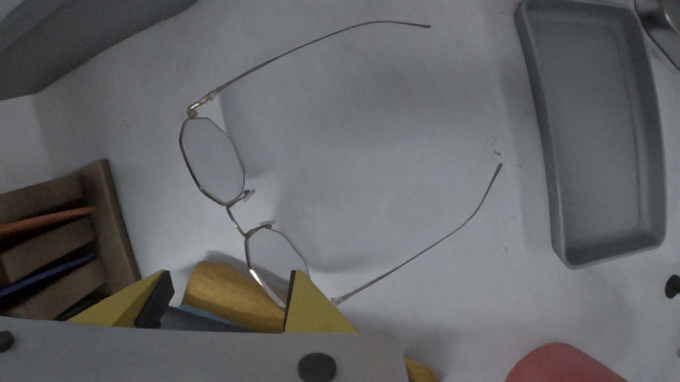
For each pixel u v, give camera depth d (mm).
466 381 265
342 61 199
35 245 169
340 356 63
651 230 208
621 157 200
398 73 200
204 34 195
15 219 154
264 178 224
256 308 230
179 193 229
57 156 222
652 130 180
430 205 225
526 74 193
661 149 177
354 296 247
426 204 225
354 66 200
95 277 223
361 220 230
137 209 234
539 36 180
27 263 161
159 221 236
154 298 122
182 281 250
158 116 213
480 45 190
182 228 237
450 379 265
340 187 224
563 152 204
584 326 247
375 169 220
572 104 193
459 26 187
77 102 209
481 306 245
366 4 186
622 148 198
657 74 177
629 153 198
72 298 196
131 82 205
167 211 234
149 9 157
